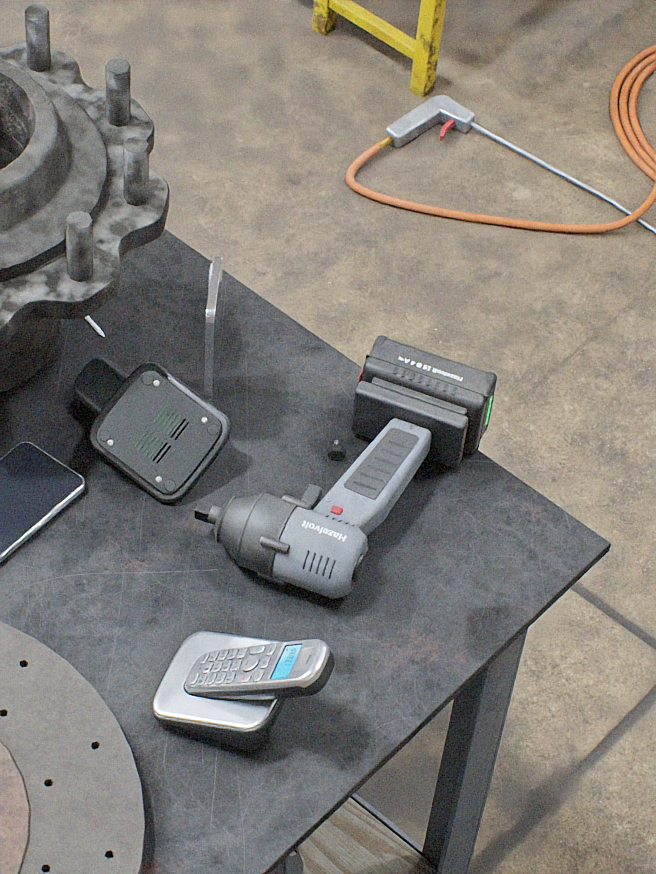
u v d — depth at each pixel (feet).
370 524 6.059
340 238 10.940
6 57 6.482
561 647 9.391
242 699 5.648
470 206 11.160
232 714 5.615
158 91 11.570
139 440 6.159
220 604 5.995
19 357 6.376
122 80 6.188
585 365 10.488
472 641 5.973
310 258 10.831
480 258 10.917
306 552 5.897
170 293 6.755
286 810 5.586
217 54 11.802
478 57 11.941
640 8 12.324
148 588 6.013
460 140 11.485
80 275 5.880
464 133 11.524
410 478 6.214
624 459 10.115
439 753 8.997
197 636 5.849
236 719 5.600
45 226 5.932
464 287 10.774
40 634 5.888
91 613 5.945
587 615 9.513
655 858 8.746
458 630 5.994
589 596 9.580
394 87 11.727
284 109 11.547
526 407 10.284
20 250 5.869
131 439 6.149
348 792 5.635
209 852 5.491
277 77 11.712
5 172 5.867
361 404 6.288
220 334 6.394
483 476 6.361
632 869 8.705
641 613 9.541
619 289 10.842
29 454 6.254
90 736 5.597
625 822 8.845
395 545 6.172
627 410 10.317
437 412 6.220
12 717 5.618
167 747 5.684
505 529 6.238
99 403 6.332
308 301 10.638
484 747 6.923
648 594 9.611
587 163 11.437
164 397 6.152
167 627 5.932
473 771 6.985
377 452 6.169
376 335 10.521
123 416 6.143
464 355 10.475
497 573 6.132
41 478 6.196
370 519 6.040
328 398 6.517
